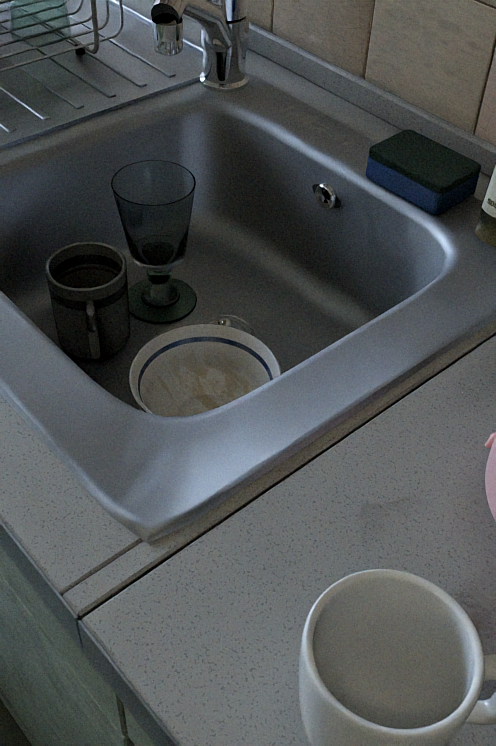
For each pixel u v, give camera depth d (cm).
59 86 97.5
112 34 108.0
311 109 94.4
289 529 54.8
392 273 87.3
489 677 38.8
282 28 100.5
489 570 53.2
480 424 62.0
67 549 53.2
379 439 60.6
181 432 60.4
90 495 56.2
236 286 97.7
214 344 83.6
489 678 38.8
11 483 56.7
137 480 57.2
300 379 64.6
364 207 86.5
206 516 55.3
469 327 69.0
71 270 88.1
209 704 46.5
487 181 85.6
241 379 83.6
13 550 55.2
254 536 54.4
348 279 93.1
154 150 95.7
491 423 62.1
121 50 104.7
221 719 45.9
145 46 105.8
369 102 94.0
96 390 63.1
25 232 89.9
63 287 81.5
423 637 42.6
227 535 54.3
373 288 90.6
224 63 95.2
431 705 43.2
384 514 55.9
